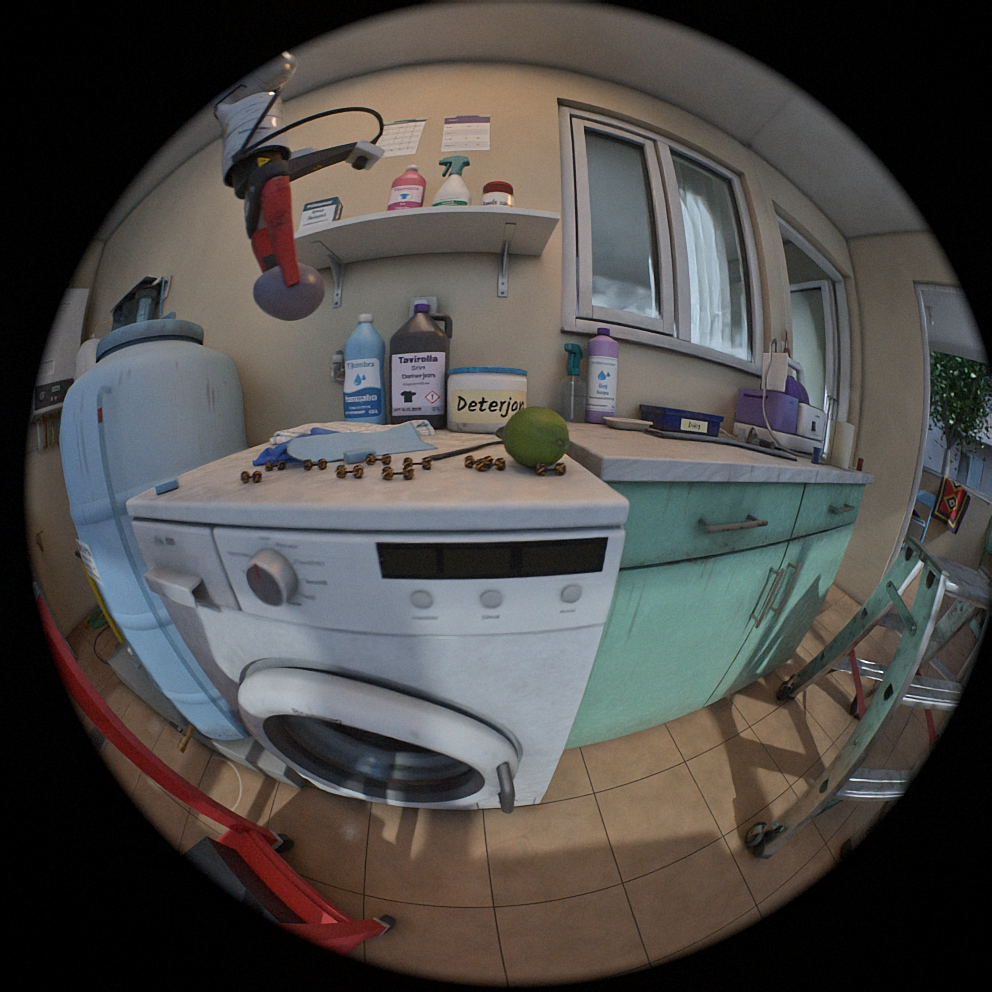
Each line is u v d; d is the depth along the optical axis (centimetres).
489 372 50.0
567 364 68.7
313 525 19.2
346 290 61.1
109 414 14.5
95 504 13.7
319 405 70.1
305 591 20.6
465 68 29.1
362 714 21.5
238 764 35.4
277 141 7.1
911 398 53.6
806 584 55.3
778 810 24.9
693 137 46.1
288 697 20.2
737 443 53.5
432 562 20.9
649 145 53.3
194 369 31.6
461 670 25.5
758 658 62.6
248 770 35.6
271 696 20.0
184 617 20.3
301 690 20.9
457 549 20.8
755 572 47.6
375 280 61.7
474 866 30.3
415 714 23.8
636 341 73.0
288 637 22.4
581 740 59.0
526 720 30.0
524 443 26.8
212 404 37.9
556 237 63.4
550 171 54.9
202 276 45.2
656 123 44.6
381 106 34.4
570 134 51.2
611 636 45.7
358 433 39.5
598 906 17.1
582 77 33.8
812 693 58.8
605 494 22.9
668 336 85.6
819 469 39.0
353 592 21.1
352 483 23.6
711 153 49.2
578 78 34.2
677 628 48.2
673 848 28.8
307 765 28.2
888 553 76.2
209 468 28.9
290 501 18.9
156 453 25.6
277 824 24.5
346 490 21.8
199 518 17.3
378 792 32.5
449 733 24.3
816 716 48.5
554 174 55.4
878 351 71.1
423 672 25.2
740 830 25.6
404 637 23.5
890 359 63.2
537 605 23.4
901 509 68.5
